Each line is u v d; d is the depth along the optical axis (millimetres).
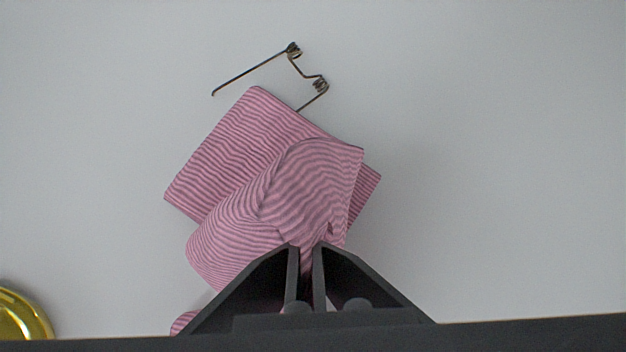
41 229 220
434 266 234
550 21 273
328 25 258
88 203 224
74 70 238
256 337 50
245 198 129
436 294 231
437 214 240
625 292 241
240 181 227
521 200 246
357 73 253
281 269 116
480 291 234
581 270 241
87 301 215
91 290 216
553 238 243
